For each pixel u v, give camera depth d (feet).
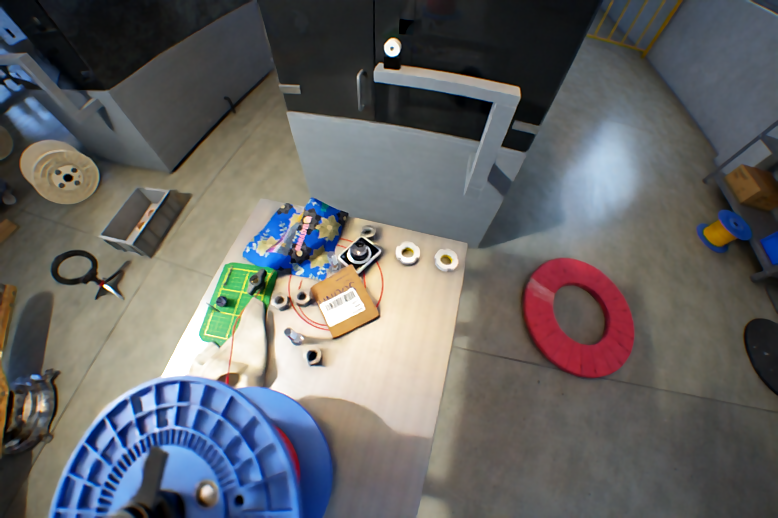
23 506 2.616
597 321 4.080
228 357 1.533
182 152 5.837
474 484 3.024
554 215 5.190
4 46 3.707
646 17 10.249
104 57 3.647
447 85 1.913
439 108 3.248
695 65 7.552
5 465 2.832
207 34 5.411
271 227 2.036
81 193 5.382
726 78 6.396
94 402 3.374
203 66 5.625
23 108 8.242
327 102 3.314
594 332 3.989
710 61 6.963
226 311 1.703
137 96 4.405
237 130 6.584
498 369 3.764
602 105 7.578
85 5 3.143
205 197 5.420
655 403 3.388
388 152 3.388
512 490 2.966
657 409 3.344
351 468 1.284
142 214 5.131
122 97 4.145
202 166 5.920
